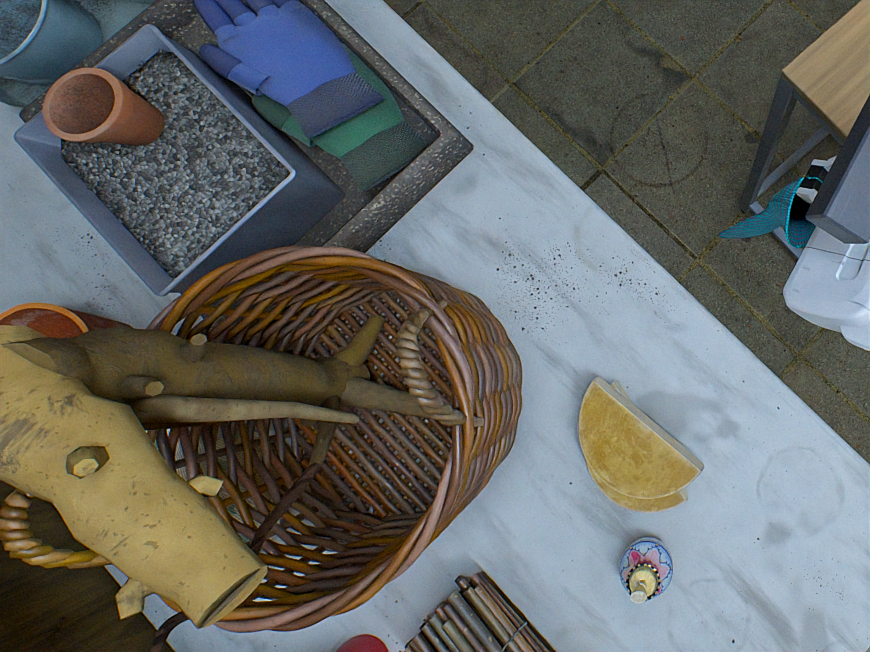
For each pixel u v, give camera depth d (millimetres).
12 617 550
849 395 1605
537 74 1754
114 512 318
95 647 581
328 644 632
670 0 1806
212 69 685
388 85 692
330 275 579
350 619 637
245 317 568
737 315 1638
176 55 620
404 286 501
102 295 694
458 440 480
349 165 675
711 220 1685
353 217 658
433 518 468
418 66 752
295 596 480
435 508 469
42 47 673
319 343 681
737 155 1721
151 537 322
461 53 1762
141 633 620
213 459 558
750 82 1762
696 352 694
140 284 697
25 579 581
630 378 687
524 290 703
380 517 649
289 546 556
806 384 1608
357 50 693
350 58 719
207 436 560
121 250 583
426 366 677
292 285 567
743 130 1735
